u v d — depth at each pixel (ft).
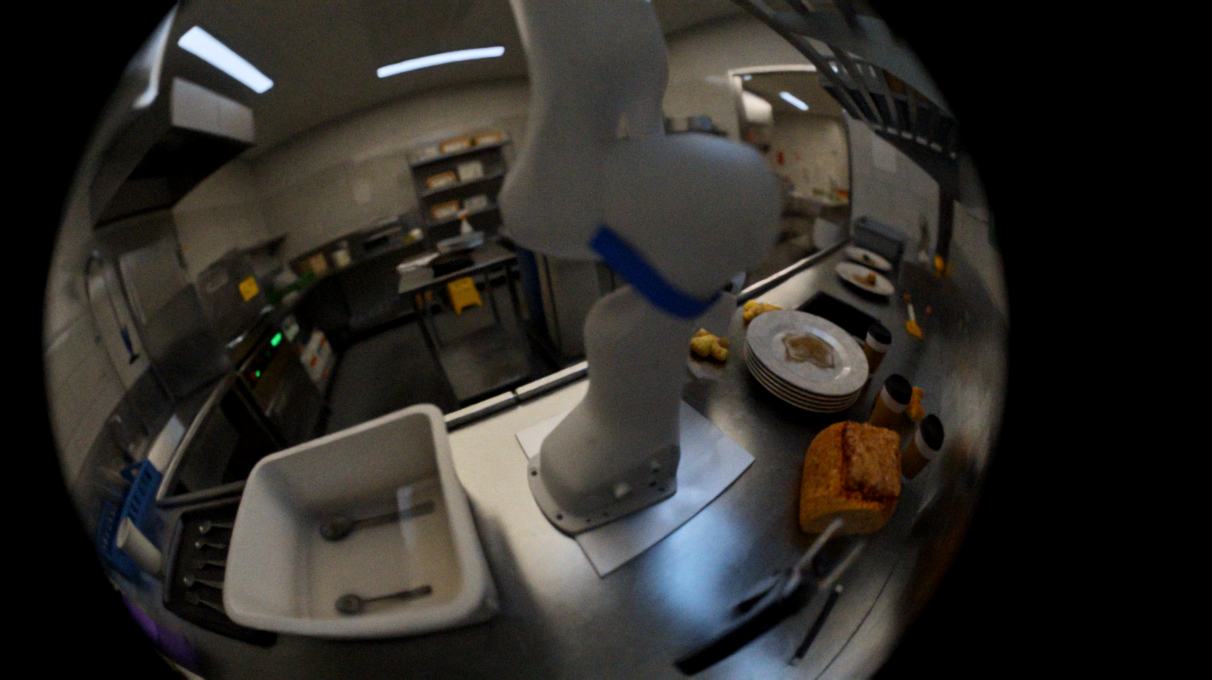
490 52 6.461
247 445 4.053
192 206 4.060
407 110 8.997
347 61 4.499
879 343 0.960
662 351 0.804
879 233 2.336
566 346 6.276
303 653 0.513
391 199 10.459
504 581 0.918
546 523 1.122
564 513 1.099
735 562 0.736
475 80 9.251
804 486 0.790
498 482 1.351
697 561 0.805
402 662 0.597
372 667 0.551
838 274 2.298
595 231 0.705
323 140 8.274
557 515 1.100
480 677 0.562
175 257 3.402
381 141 9.238
